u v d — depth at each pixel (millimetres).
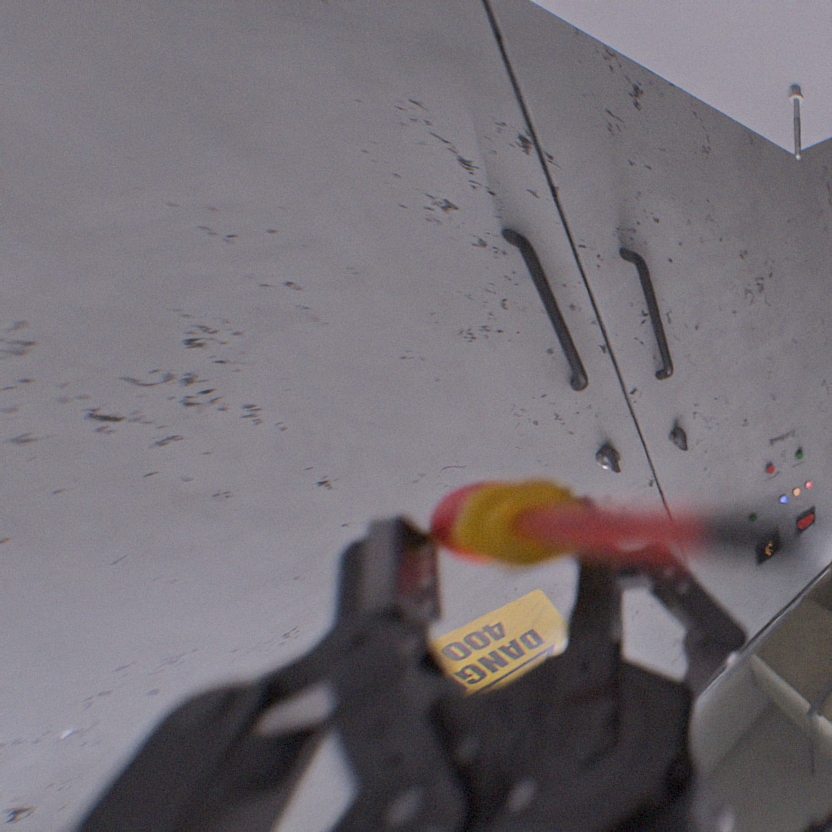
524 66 291
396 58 243
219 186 210
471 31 264
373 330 274
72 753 233
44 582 208
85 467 206
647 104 369
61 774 232
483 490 74
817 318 732
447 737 74
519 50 286
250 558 264
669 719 91
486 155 291
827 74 281
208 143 204
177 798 57
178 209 203
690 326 498
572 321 380
